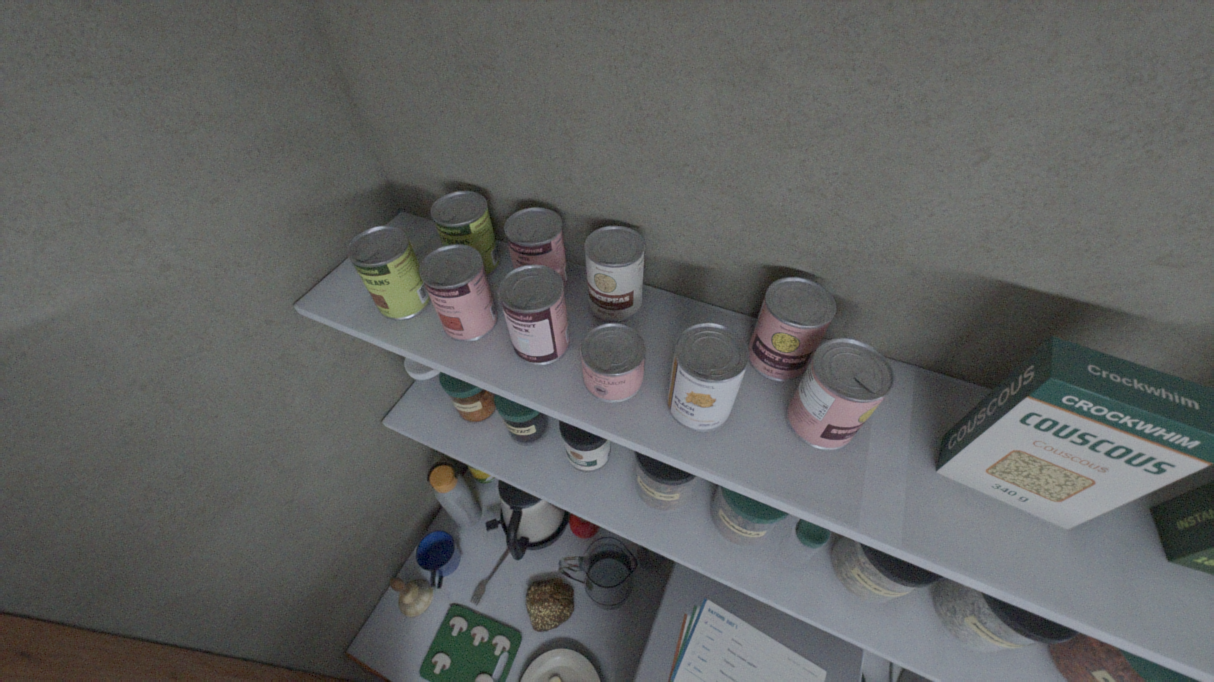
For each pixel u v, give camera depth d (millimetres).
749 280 629
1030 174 416
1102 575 456
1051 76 365
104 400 534
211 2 510
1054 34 349
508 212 732
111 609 610
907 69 400
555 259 654
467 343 652
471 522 1256
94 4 433
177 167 528
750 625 845
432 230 806
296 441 794
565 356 634
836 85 429
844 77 422
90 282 491
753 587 763
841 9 390
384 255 615
